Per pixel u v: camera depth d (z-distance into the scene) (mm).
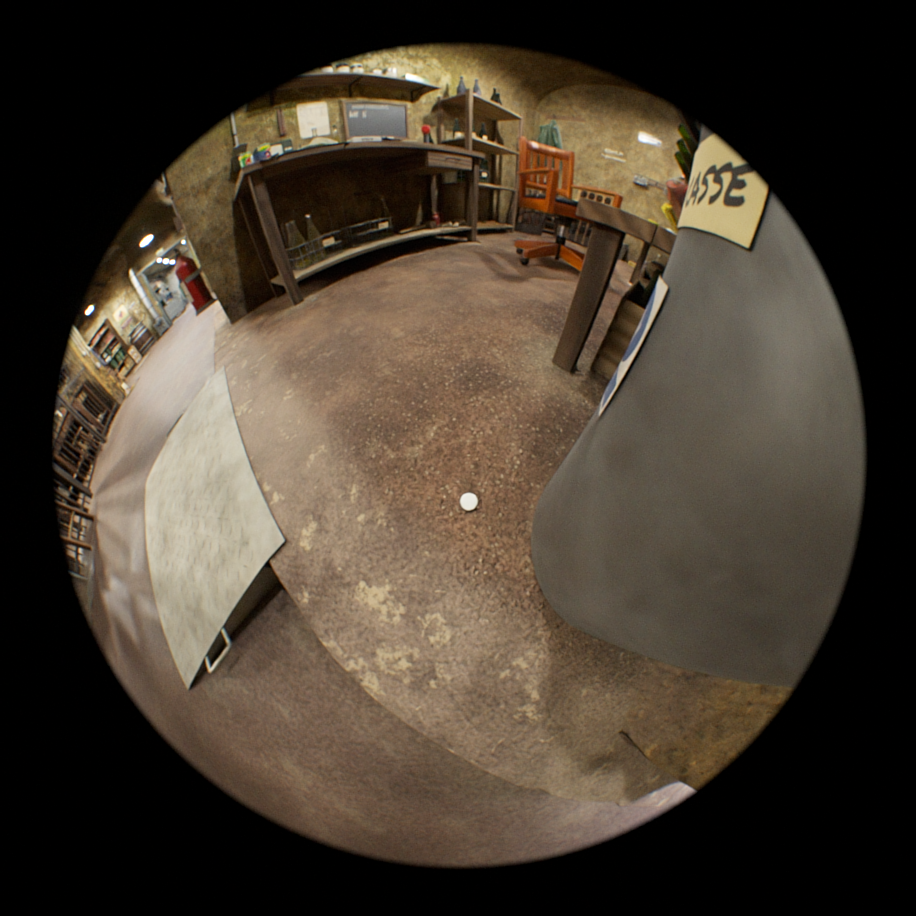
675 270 67
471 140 747
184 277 486
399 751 205
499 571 334
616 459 135
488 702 225
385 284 899
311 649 307
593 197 1400
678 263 63
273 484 398
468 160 783
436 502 390
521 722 202
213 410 517
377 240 1045
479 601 310
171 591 259
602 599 149
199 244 399
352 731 220
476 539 359
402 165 741
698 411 64
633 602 111
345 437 456
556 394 520
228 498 372
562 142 972
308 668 284
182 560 303
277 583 369
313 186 664
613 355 497
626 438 125
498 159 1232
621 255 1728
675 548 78
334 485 402
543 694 226
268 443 451
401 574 329
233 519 350
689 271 54
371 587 316
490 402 501
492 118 696
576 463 219
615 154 778
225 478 395
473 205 1156
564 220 854
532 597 311
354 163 631
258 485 390
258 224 616
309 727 204
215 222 386
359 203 986
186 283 525
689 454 71
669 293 77
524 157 643
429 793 139
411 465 424
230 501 368
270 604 342
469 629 288
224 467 409
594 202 206
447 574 331
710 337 51
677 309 70
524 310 739
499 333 646
